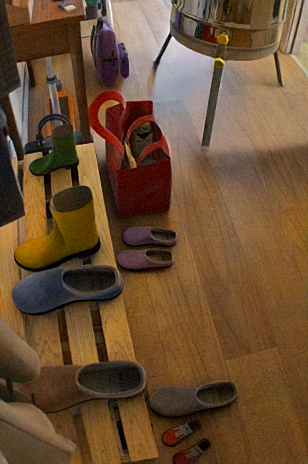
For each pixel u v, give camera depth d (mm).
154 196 1512
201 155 1776
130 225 1560
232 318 1364
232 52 1539
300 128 1915
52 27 996
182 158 1761
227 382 1186
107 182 1673
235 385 1177
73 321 855
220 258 1493
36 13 993
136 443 714
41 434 348
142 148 1596
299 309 1385
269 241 1541
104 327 851
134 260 1426
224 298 1405
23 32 981
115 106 1535
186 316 1364
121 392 726
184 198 1640
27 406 394
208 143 1795
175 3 1505
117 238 1526
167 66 2155
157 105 1956
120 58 1961
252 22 1411
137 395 772
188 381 1239
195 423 1146
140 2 2654
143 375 744
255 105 1993
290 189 1690
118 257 1448
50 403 710
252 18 1394
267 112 1967
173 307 1381
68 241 872
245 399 1205
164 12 2559
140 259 1421
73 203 855
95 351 820
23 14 930
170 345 1305
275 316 1370
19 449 301
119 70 1983
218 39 1458
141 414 749
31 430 328
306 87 2124
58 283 825
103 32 1766
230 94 2033
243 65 2201
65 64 2155
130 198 1475
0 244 953
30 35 997
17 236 969
